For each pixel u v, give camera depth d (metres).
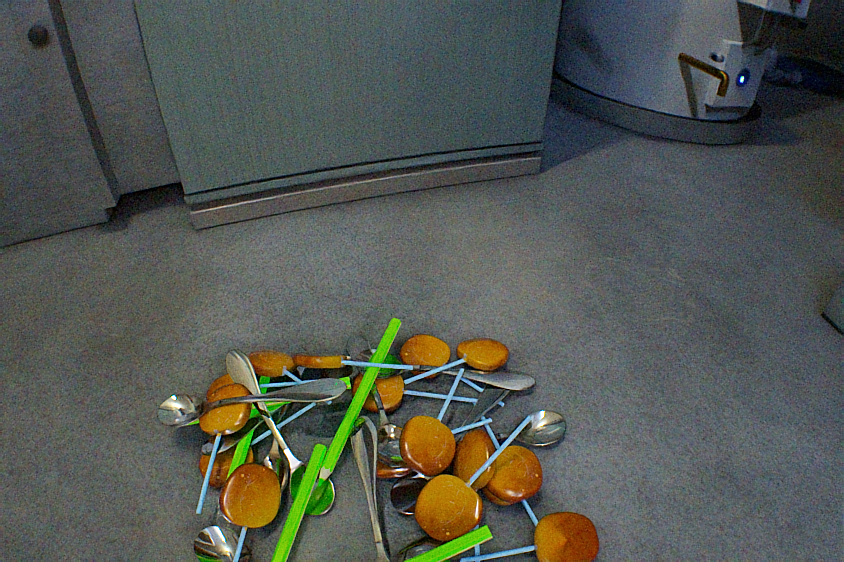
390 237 0.621
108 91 0.530
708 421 0.413
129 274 0.553
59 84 0.467
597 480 0.372
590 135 0.902
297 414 0.398
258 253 0.590
